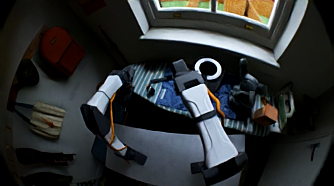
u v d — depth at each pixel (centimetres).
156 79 73.9
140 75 80.7
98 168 124.9
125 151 48.0
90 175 108.0
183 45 65.8
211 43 52.4
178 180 47.9
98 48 97.4
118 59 121.1
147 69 81.4
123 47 92.5
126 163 58.5
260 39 41.7
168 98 67.3
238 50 46.7
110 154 63.1
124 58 113.4
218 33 54.6
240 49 46.6
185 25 61.1
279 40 31.3
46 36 32.7
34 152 30.9
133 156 55.5
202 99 22.6
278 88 51.9
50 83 56.4
